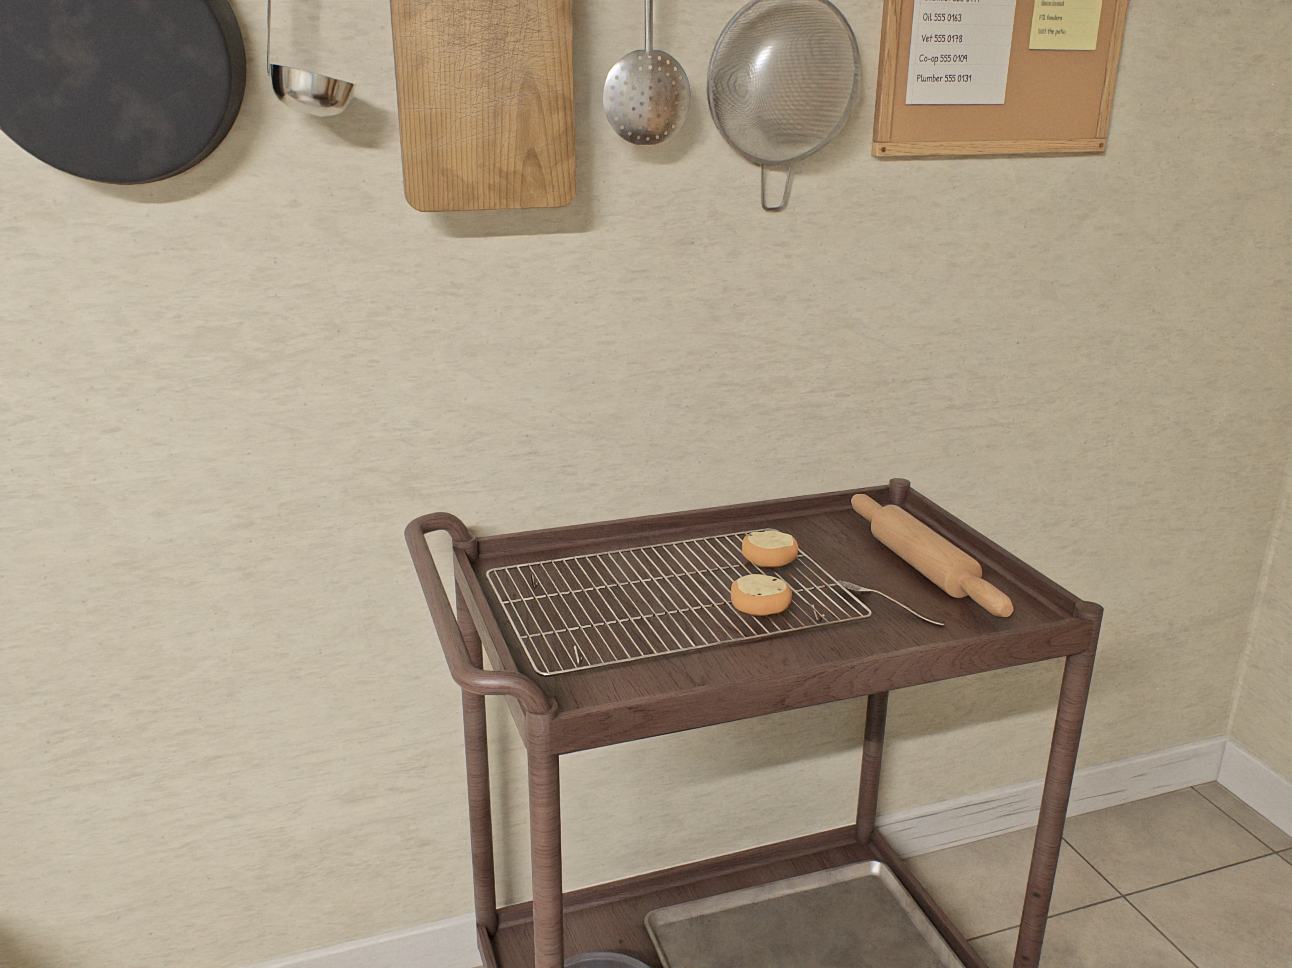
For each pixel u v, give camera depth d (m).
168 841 1.431
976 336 1.575
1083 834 1.958
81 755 1.351
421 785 1.530
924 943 1.546
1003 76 1.426
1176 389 1.738
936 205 1.478
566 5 1.167
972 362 1.589
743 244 1.404
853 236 1.453
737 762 1.708
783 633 1.150
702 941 1.545
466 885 1.617
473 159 1.185
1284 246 1.708
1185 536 1.863
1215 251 1.666
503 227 1.295
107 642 1.312
